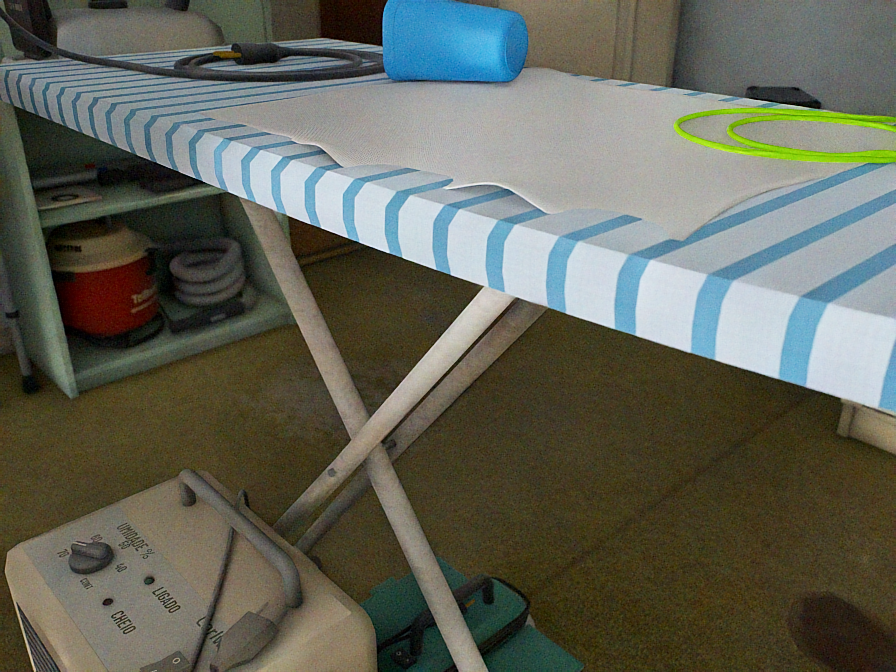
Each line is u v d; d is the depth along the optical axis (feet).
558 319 7.738
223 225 8.003
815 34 7.139
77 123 1.984
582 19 8.217
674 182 1.251
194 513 2.531
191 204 7.709
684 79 8.165
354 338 7.344
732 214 1.115
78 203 6.151
